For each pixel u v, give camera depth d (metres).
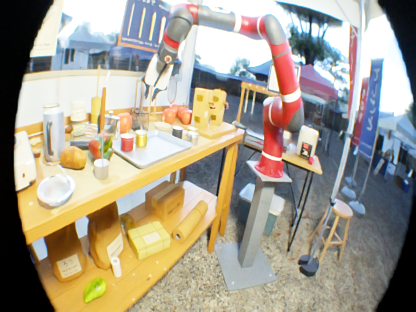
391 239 1.703
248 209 1.789
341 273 1.289
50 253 0.459
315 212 2.294
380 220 2.244
